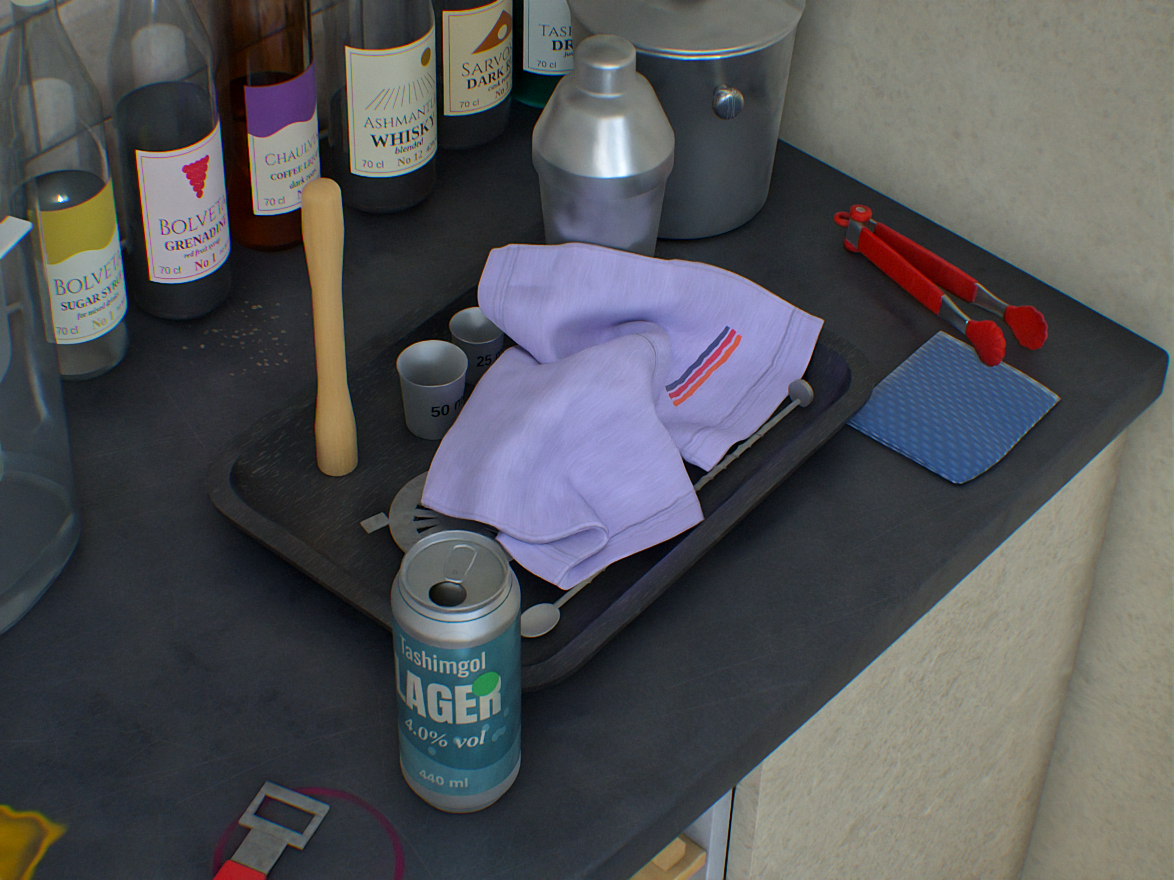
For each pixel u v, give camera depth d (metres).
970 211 1.532
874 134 1.565
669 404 1.379
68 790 1.141
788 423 1.382
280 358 1.424
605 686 1.214
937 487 1.346
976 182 1.515
